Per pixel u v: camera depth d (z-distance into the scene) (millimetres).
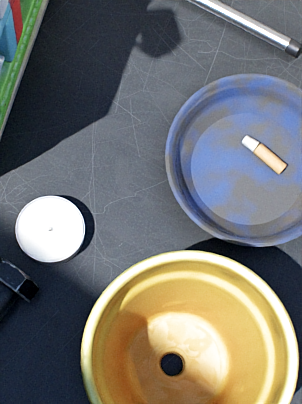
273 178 580
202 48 599
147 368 550
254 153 579
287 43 588
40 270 570
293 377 465
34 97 590
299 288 571
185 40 600
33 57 595
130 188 581
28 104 589
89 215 577
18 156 583
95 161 583
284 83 566
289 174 581
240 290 498
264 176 580
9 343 561
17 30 526
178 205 579
